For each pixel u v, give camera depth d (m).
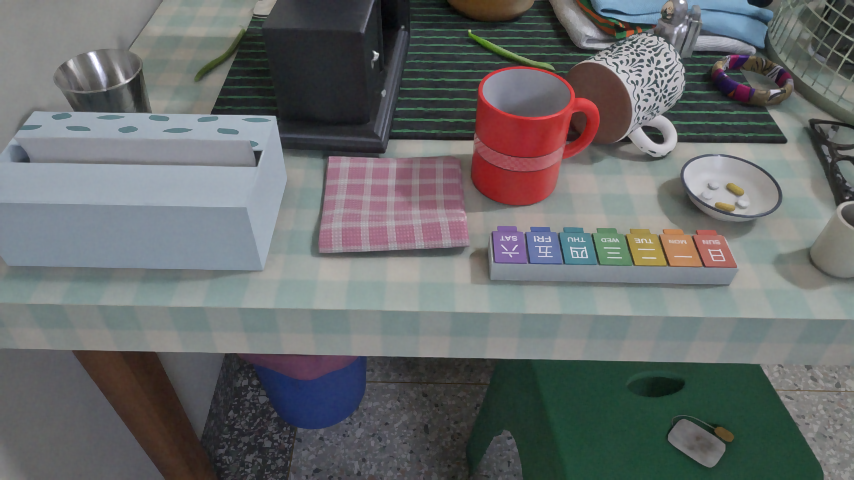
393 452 1.172
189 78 0.696
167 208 0.448
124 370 0.601
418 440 1.190
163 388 0.676
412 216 0.524
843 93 0.647
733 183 0.561
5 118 0.562
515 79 0.547
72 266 0.496
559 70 0.709
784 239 0.528
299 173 0.582
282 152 0.604
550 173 0.537
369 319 0.477
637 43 0.585
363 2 0.562
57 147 0.496
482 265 0.503
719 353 0.498
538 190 0.543
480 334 0.487
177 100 0.665
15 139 0.488
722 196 0.556
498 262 0.477
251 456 1.164
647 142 0.590
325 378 1.063
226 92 0.669
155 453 0.732
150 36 0.762
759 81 0.705
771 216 0.548
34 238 0.473
